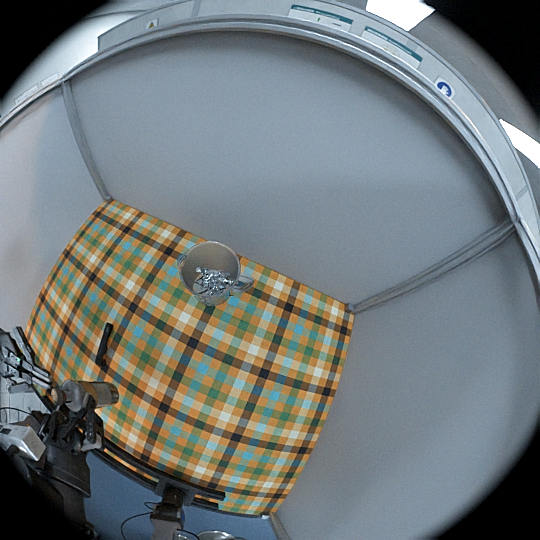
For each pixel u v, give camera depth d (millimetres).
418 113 121
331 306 660
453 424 117
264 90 186
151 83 177
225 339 531
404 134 162
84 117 229
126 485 472
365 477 190
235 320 563
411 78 75
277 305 615
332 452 343
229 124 259
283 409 473
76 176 391
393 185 245
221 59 140
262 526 512
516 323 80
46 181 256
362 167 248
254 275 641
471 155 108
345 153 241
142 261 563
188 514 478
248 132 266
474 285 208
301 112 206
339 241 423
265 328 574
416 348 317
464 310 220
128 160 396
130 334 458
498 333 117
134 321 478
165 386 425
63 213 407
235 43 111
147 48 93
